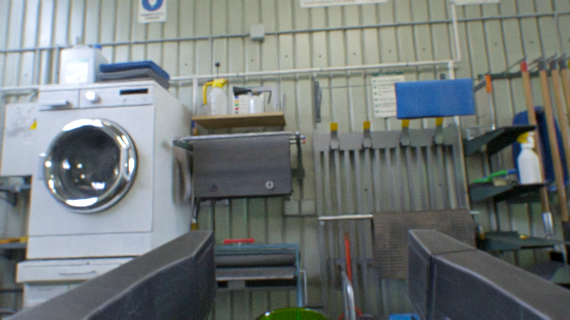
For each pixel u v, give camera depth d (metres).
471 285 0.079
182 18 2.139
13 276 1.958
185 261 0.091
